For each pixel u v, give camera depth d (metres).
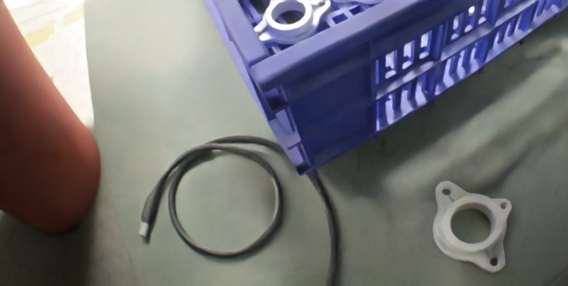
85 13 0.483
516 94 0.388
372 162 0.346
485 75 0.407
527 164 0.335
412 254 0.285
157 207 0.307
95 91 0.394
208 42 0.446
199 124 0.372
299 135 0.274
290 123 0.274
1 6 0.338
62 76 0.639
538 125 0.362
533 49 0.427
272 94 0.248
